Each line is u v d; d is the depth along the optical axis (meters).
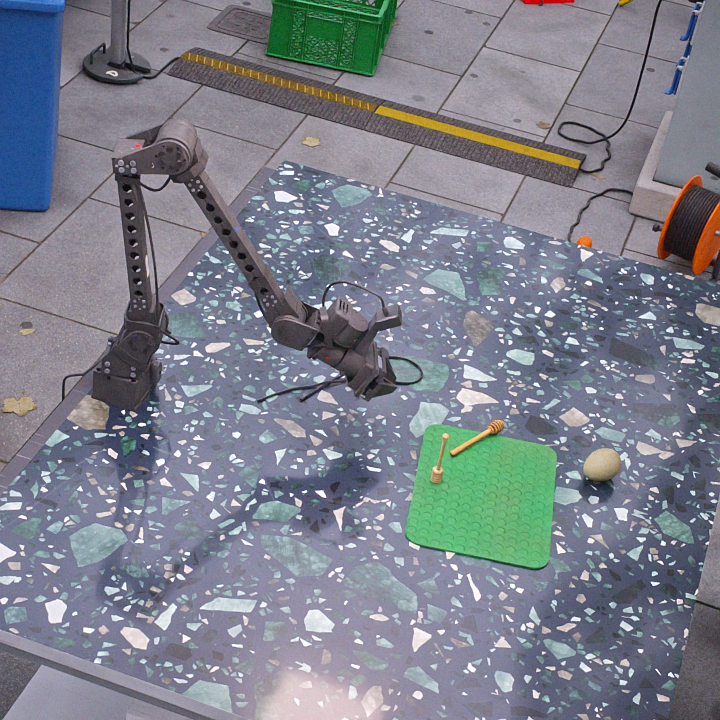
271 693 2.350
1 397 3.936
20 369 4.037
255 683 2.362
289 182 3.588
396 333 3.154
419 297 3.271
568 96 5.759
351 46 5.854
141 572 2.519
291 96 5.434
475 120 5.505
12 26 4.256
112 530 2.589
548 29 6.220
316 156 5.149
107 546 2.557
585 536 2.728
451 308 3.253
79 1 5.865
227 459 2.771
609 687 2.449
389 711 2.351
